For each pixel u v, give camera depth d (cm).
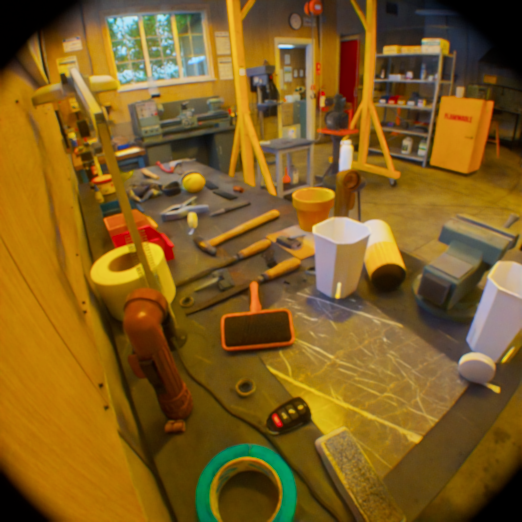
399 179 399.8
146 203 121.0
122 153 245.7
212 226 96.4
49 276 29.5
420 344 48.9
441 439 35.3
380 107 693.4
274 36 473.5
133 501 22.4
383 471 32.8
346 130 348.4
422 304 56.6
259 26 451.6
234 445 37.6
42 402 15.4
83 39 333.3
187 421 40.8
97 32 338.3
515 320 38.4
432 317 54.3
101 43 348.5
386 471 32.8
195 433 39.3
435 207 312.4
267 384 45.3
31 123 53.5
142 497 25.7
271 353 50.0
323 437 36.3
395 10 576.2
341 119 333.9
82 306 42.2
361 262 57.7
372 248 64.2
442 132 399.4
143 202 122.4
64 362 22.9
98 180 132.0
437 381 42.5
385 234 66.6
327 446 34.3
